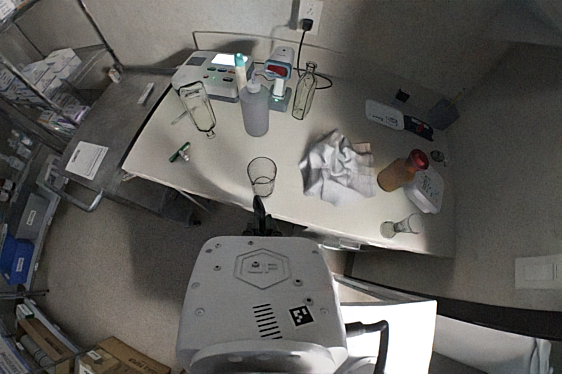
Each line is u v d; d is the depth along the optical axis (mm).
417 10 335
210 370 63
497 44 283
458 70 429
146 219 1296
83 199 1306
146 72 709
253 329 75
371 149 536
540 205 210
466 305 331
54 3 360
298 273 114
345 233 449
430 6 308
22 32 415
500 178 337
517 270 220
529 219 233
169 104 563
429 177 475
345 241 830
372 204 477
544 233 189
